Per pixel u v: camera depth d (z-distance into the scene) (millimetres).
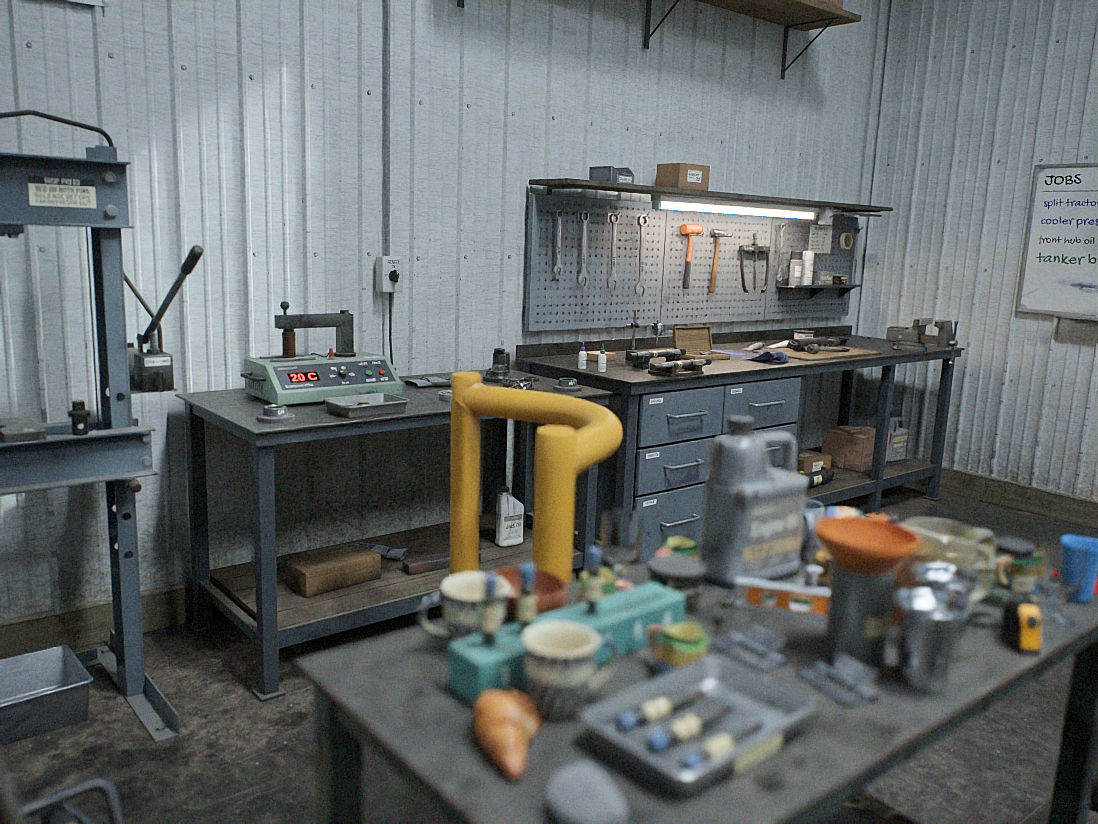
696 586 1445
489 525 3907
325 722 1233
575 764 1026
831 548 1260
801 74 5064
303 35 3238
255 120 3198
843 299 5599
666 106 4449
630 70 4262
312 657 1257
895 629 1422
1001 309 5192
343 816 1260
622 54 4214
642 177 4424
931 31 5333
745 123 4836
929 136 5421
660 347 4629
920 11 5388
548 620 1258
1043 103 4905
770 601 1473
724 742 1040
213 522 3351
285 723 2685
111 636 3103
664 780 975
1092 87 4723
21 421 2558
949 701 1202
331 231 3451
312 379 3031
